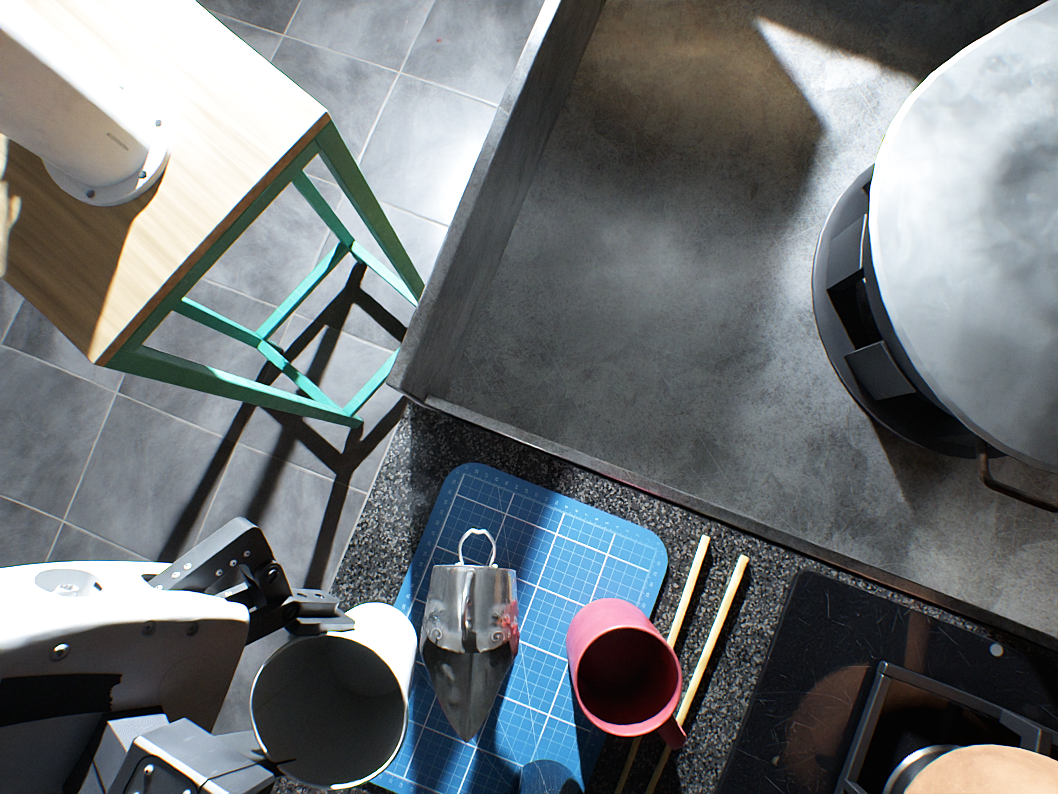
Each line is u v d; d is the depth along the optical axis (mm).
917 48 704
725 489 656
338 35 1562
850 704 531
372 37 1561
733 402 665
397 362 468
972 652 535
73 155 513
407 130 1536
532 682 539
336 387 1475
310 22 1566
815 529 652
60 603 194
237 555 254
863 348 627
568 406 665
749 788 525
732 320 674
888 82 700
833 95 699
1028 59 512
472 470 556
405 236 1510
